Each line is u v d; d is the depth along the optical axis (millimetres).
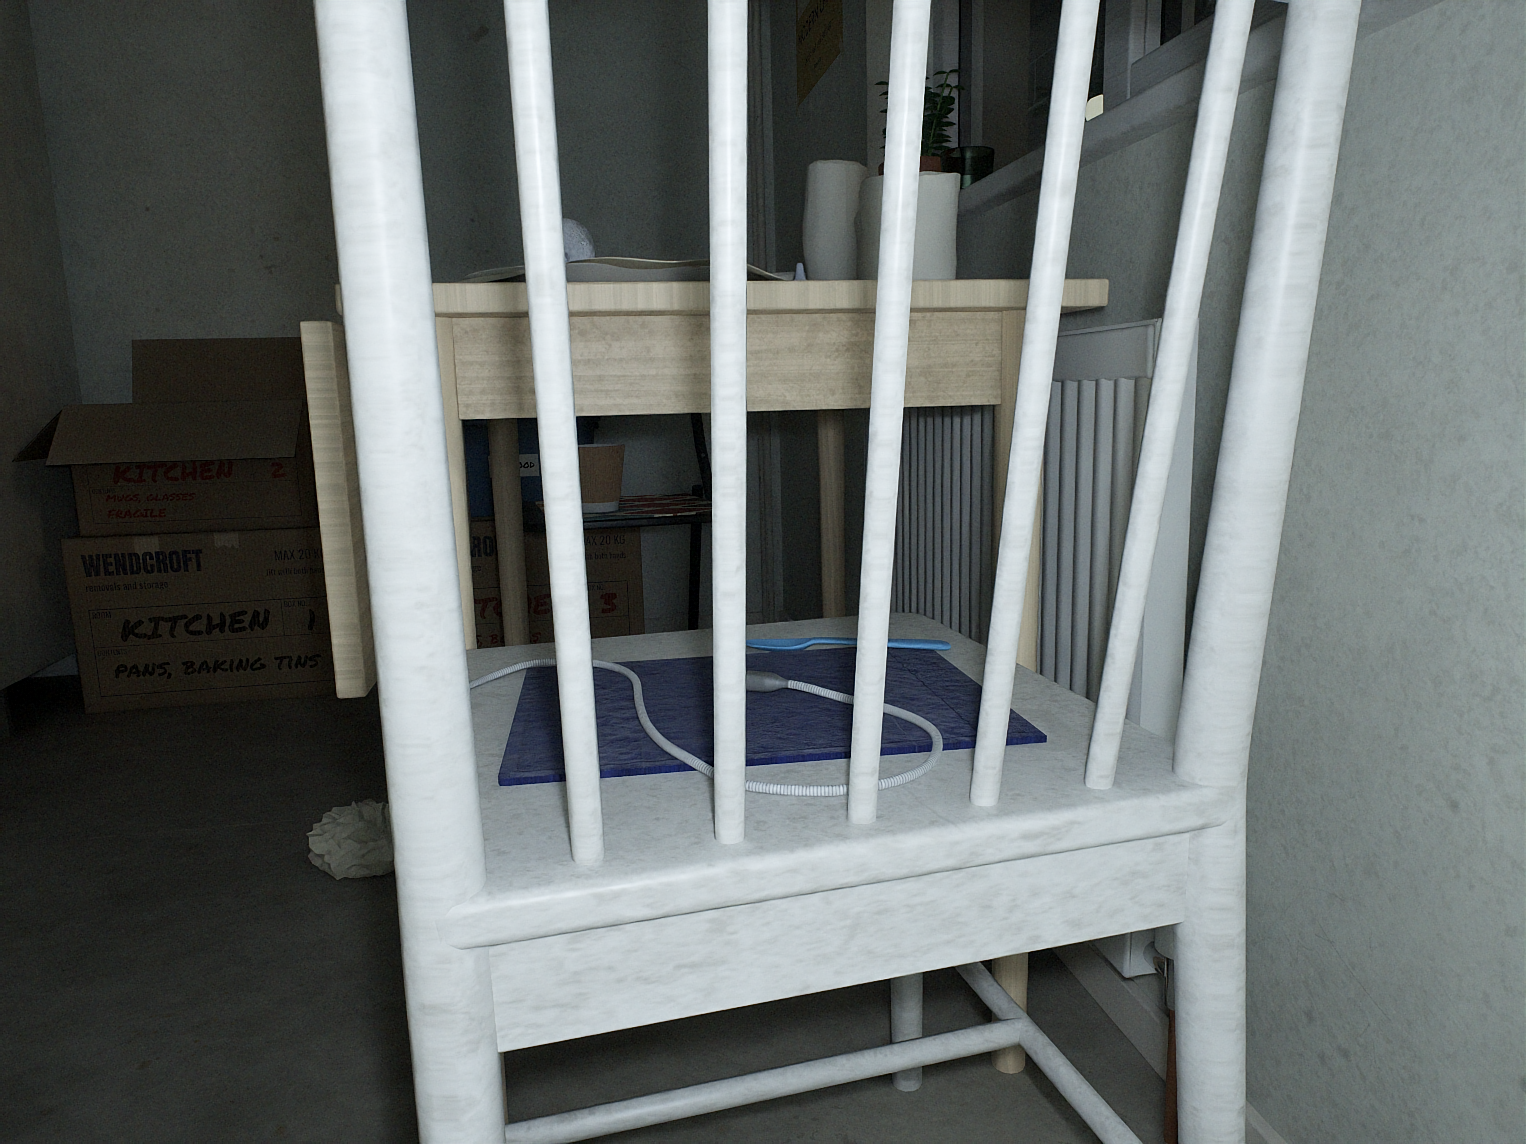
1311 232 431
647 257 2645
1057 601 1004
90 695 2227
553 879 423
